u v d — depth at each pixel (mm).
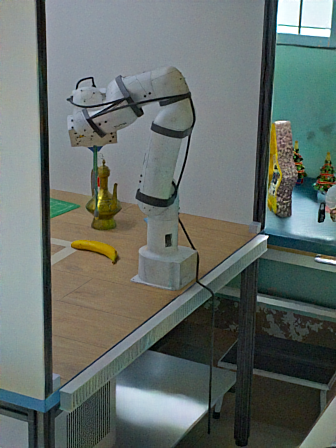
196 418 3007
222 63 3006
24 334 2061
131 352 2347
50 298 2043
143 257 2649
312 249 3124
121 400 3097
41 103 1897
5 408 2171
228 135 3063
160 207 2511
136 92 2523
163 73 2501
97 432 2759
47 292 2035
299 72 3666
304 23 3667
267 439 3352
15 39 1867
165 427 2957
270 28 2876
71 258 2829
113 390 2802
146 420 2991
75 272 2734
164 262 2616
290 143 3256
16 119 1917
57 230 3039
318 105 3670
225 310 4093
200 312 4149
